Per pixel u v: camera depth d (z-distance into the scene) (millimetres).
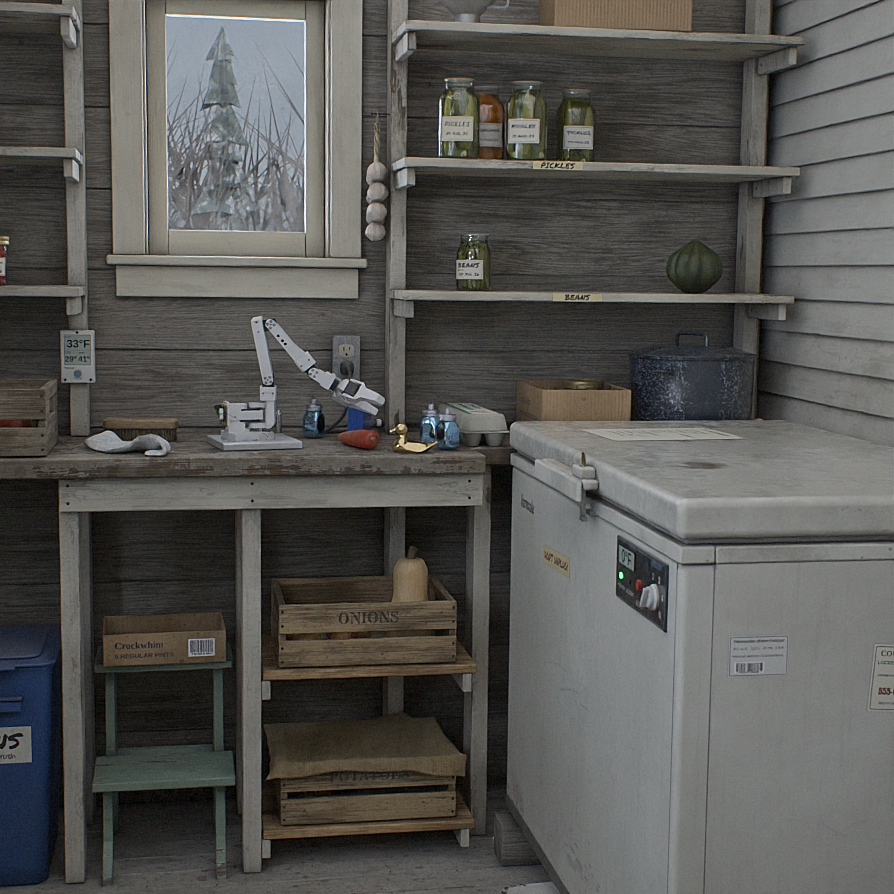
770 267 3557
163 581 3451
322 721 3403
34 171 3291
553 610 2813
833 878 2191
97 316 3351
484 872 3131
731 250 3593
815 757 2162
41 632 3186
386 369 3425
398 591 3180
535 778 2971
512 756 3178
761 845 2164
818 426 3282
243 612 3041
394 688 3455
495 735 3639
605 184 3519
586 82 3481
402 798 3165
